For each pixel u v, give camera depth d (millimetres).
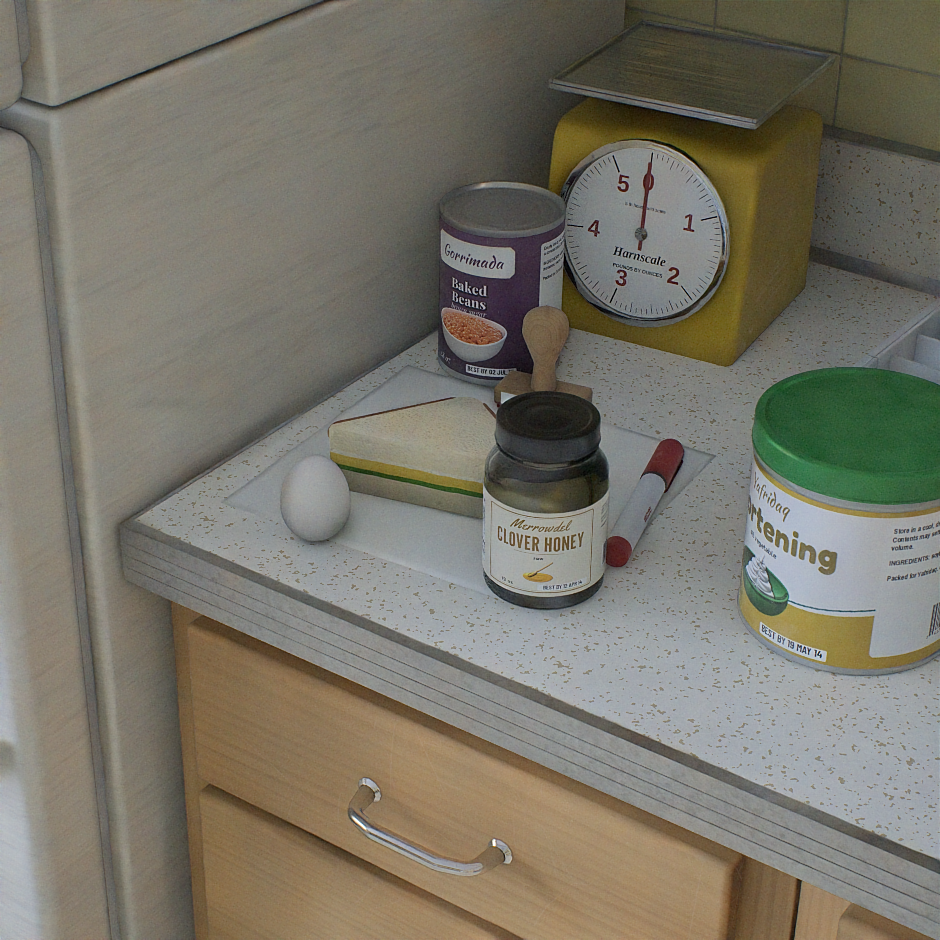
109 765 1326
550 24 1493
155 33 1139
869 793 1024
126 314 1192
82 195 1129
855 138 1532
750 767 1041
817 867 1016
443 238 1367
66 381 1182
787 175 1420
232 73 1206
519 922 1194
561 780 1135
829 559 1079
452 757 1167
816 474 1058
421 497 1252
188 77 1174
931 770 1041
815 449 1072
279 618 1181
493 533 1147
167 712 1351
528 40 1474
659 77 1414
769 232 1417
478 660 1118
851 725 1073
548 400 1147
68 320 1158
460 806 1181
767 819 1022
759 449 1094
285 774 1266
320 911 1306
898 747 1057
